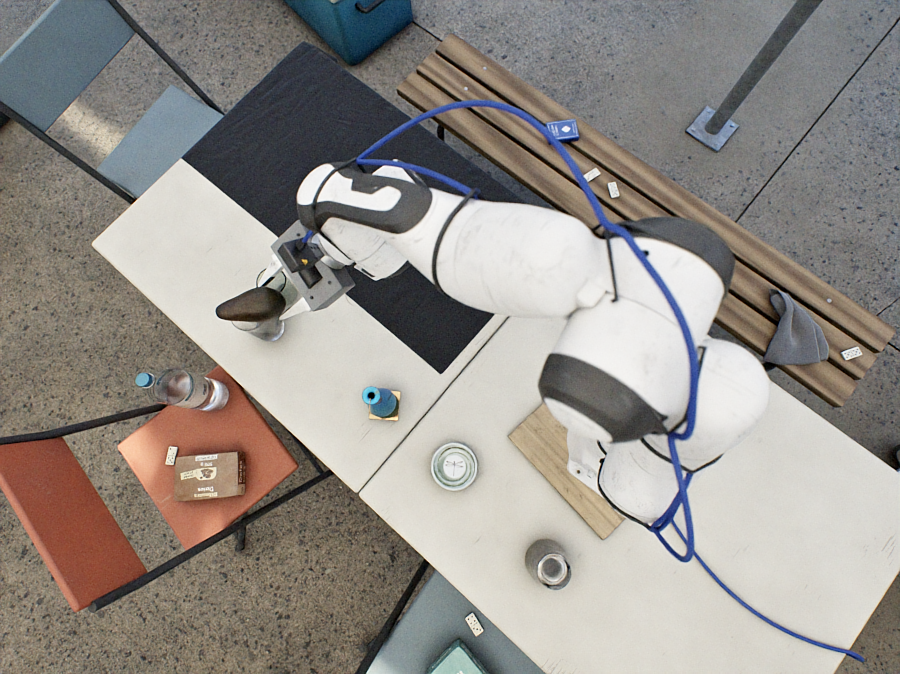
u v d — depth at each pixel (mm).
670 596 973
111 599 998
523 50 2156
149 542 1764
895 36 2079
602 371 398
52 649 1700
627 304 410
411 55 2179
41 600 1738
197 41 2253
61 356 1940
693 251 416
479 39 2180
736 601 965
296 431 1083
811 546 981
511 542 1009
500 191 1189
